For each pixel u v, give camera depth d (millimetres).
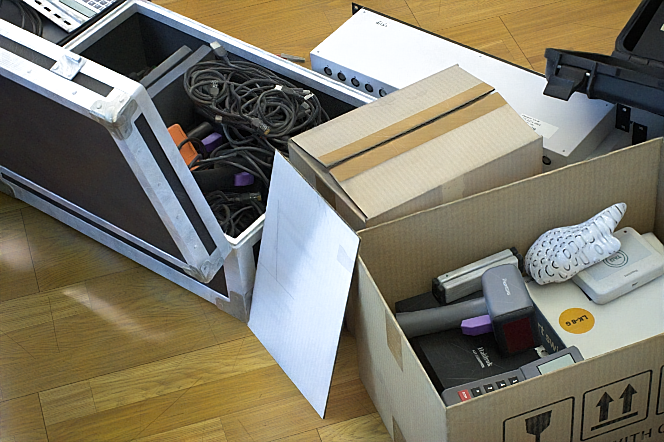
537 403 1763
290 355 2088
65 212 2325
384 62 2331
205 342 2161
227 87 2325
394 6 2696
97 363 2147
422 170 1989
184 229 1967
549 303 2014
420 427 1846
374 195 1963
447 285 1976
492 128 2036
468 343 1940
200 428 2052
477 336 1947
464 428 1744
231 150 2267
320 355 2018
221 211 2323
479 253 2024
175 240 1992
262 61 2383
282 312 2083
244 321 2171
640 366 1788
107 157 1894
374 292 1867
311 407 2064
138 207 1980
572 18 2636
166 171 1892
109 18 2477
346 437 2024
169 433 2049
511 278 1917
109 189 1994
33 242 2331
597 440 1851
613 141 2234
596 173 2006
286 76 2369
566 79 2021
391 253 1965
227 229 2252
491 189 1961
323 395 2033
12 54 1866
